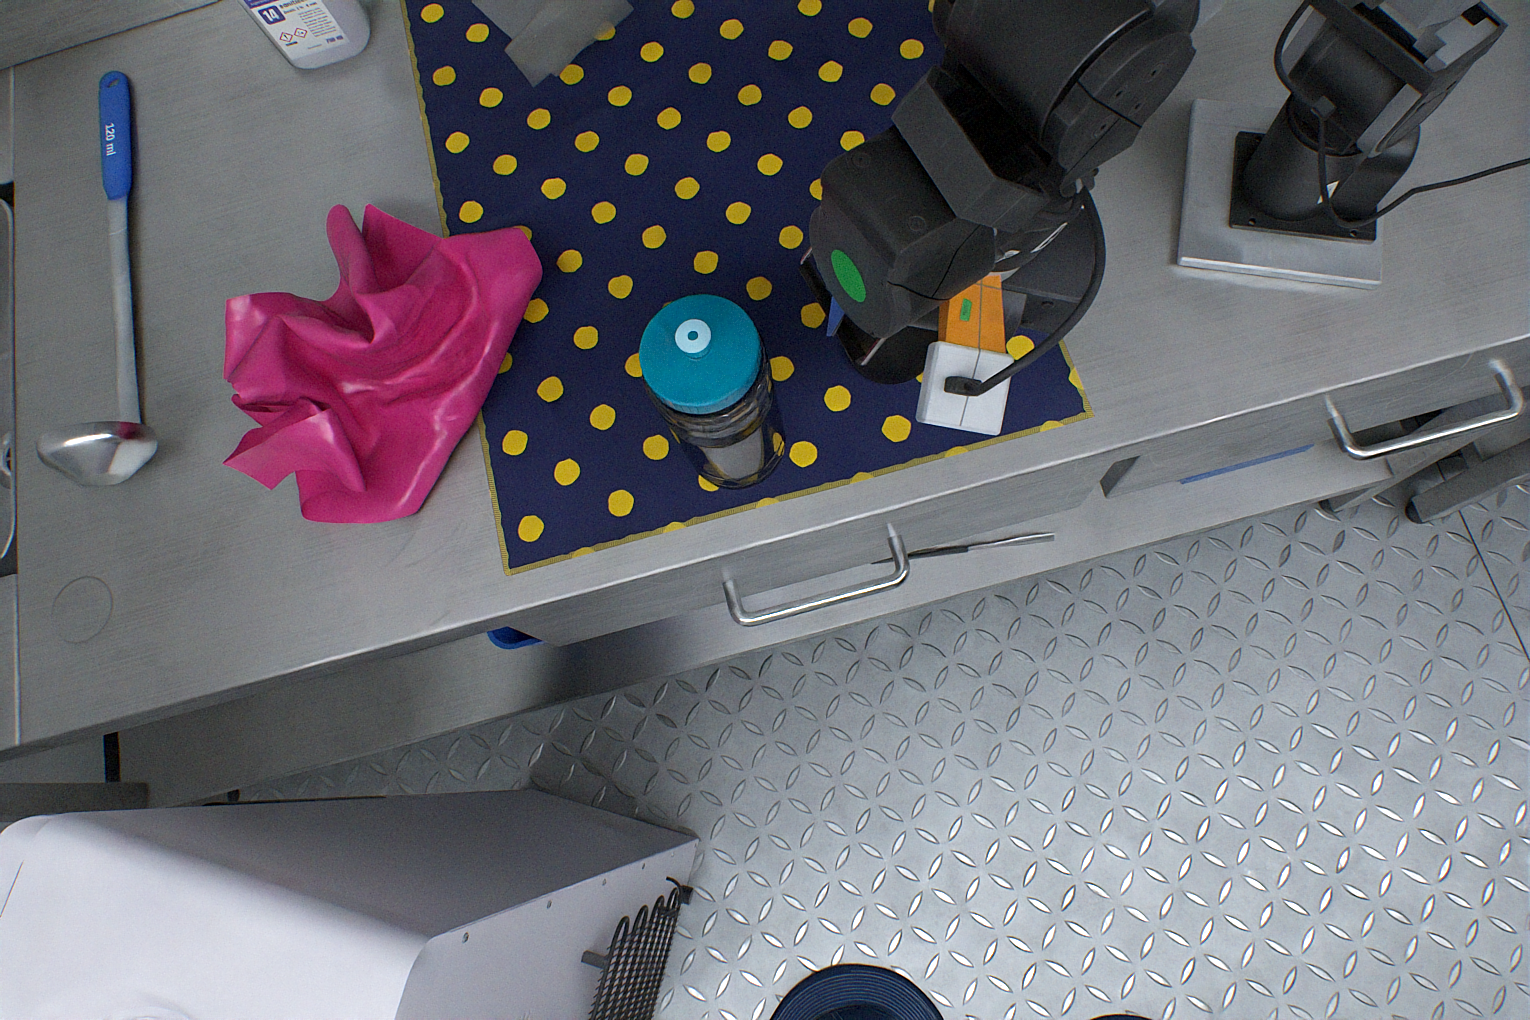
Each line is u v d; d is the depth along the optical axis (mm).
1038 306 479
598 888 959
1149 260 722
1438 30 535
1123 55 303
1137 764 1467
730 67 808
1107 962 1399
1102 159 356
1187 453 776
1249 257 703
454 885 740
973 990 1408
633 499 713
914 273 371
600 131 804
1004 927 1427
